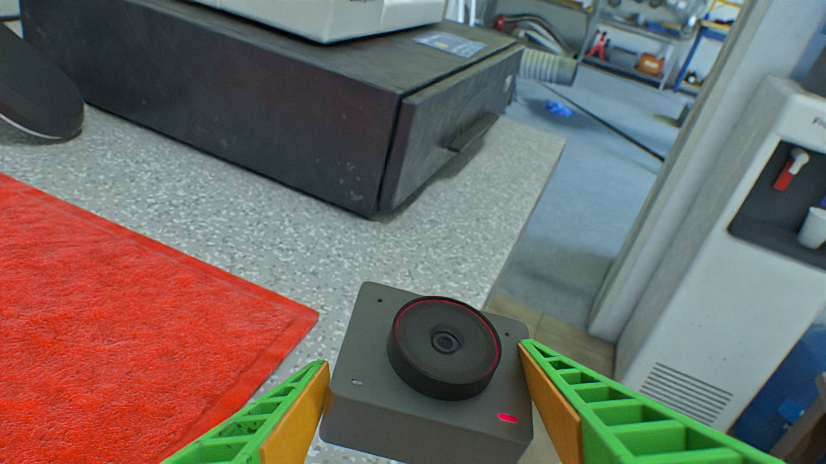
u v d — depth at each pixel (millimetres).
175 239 314
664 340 1467
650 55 6880
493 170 522
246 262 311
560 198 2927
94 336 234
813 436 1237
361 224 377
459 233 398
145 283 270
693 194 1605
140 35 389
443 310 153
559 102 4592
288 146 379
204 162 403
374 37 458
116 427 200
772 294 1314
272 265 314
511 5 7349
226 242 323
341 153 365
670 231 1673
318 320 283
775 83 1291
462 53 480
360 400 131
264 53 357
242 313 268
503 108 649
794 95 1146
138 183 357
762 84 1385
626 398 103
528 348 148
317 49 379
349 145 360
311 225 361
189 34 373
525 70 4218
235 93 378
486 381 139
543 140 642
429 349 142
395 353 138
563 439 107
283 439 109
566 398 105
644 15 6735
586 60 7332
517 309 1943
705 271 1352
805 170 1276
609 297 1832
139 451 194
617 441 82
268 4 380
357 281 319
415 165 384
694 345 1441
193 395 220
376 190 367
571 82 4271
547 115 4362
